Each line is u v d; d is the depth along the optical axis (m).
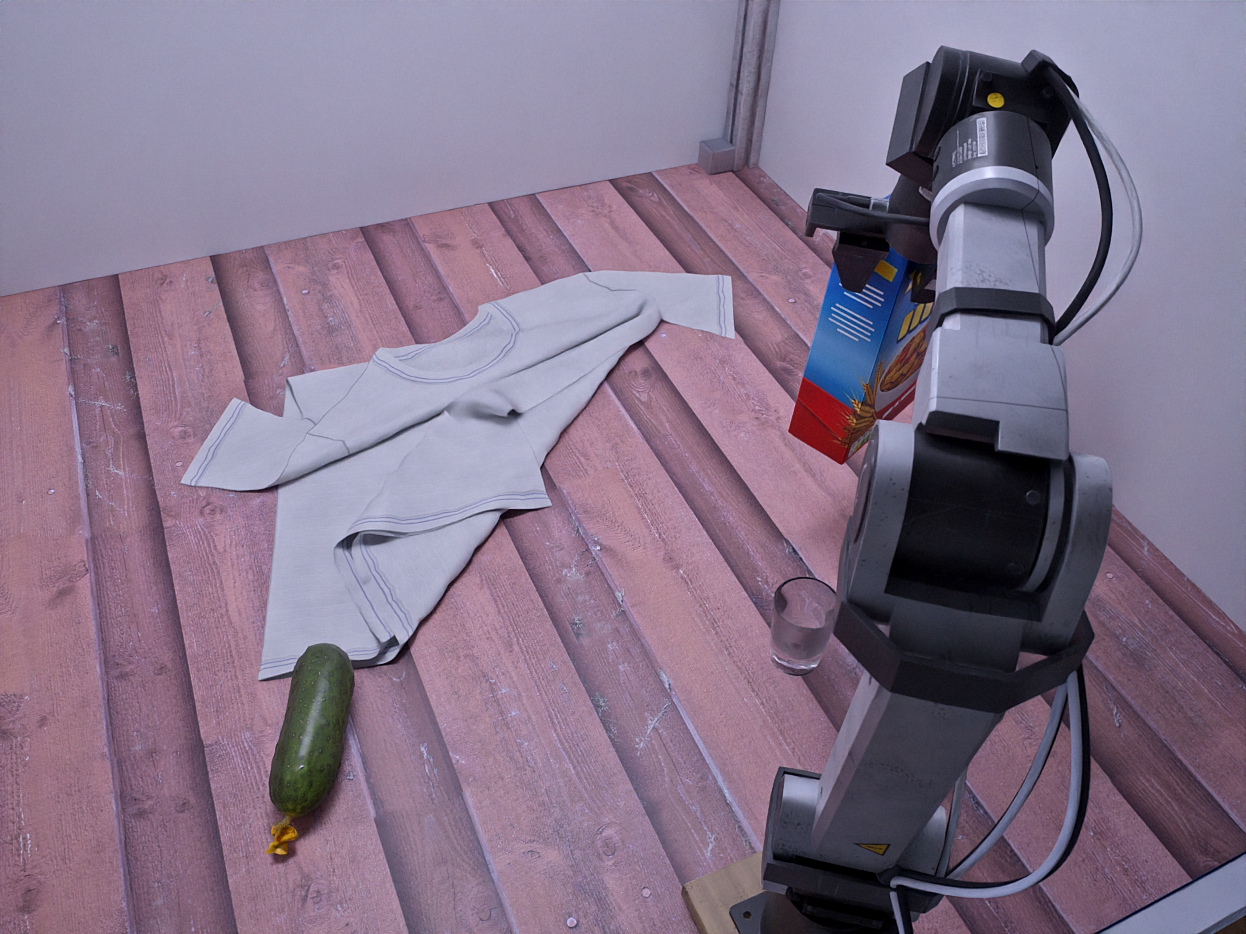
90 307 1.199
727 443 1.079
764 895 0.722
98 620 0.887
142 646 0.870
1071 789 0.446
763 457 1.066
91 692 0.836
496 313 1.219
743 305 1.255
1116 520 1.023
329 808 0.775
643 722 0.839
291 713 0.784
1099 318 0.990
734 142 1.464
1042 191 0.487
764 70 1.396
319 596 0.913
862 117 1.246
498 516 0.979
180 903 0.719
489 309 1.224
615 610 0.919
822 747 0.829
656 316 1.205
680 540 0.981
